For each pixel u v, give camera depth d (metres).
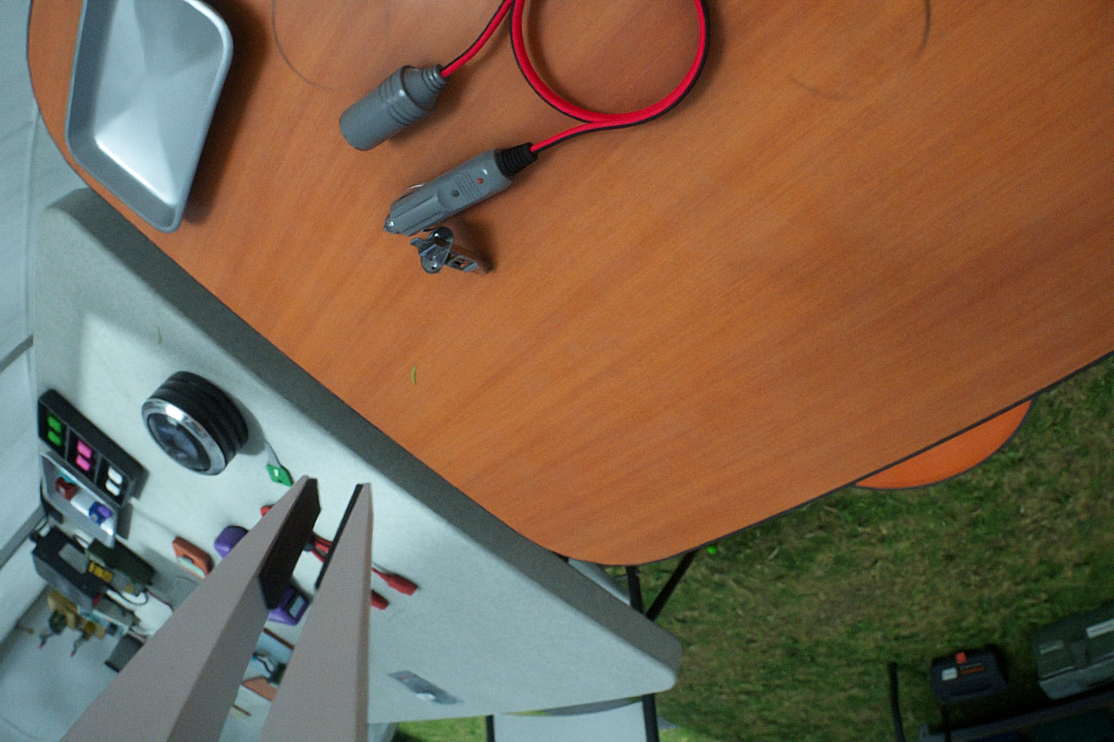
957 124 0.207
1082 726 1.556
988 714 1.845
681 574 1.141
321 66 0.265
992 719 1.921
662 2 0.213
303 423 0.456
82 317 0.461
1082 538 1.227
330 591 0.102
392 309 0.354
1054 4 0.164
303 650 0.090
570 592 0.540
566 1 0.222
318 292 0.362
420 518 0.495
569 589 0.542
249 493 0.564
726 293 0.289
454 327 0.350
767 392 0.320
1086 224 0.210
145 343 0.454
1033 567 1.337
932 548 1.390
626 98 0.242
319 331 0.384
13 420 0.717
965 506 1.272
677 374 0.329
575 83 0.244
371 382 0.402
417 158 0.286
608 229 0.285
